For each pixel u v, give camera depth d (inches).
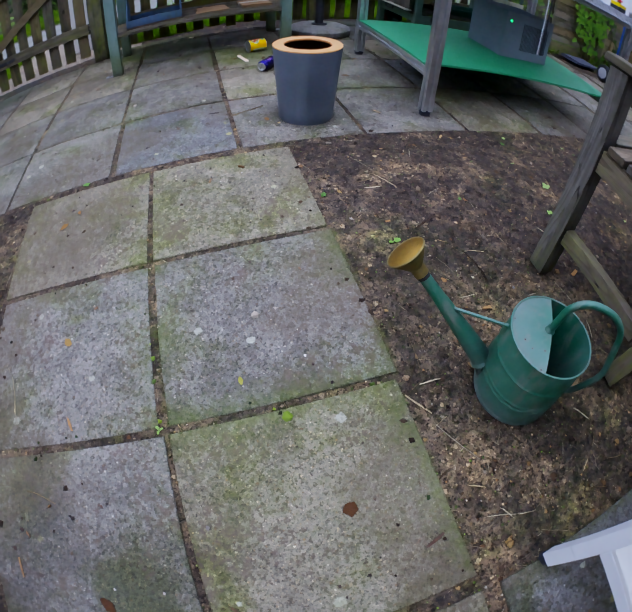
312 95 51.09
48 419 27.75
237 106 59.28
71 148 53.06
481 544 24.08
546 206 47.83
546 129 63.76
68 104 65.56
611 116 24.05
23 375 29.83
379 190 46.50
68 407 28.65
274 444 28.40
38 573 19.70
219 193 44.93
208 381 31.16
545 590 21.04
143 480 25.87
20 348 31.45
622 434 28.77
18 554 20.18
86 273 37.24
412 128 56.80
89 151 51.96
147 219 42.24
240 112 57.63
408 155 51.84
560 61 111.26
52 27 69.31
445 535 24.52
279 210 43.29
